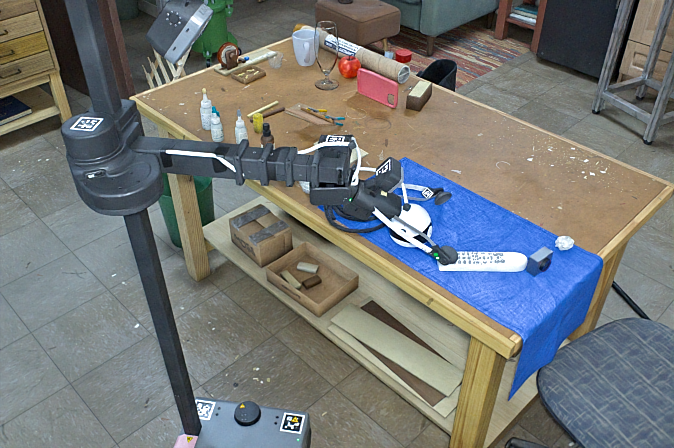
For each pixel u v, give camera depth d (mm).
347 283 2038
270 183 1585
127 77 3193
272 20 4446
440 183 1580
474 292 1282
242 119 1836
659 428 1362
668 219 2676
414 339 1917
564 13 3600
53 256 2512
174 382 1555
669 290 2345
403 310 2024
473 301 1262
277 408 1775
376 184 1143
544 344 1315
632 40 3472
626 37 3504
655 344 1543
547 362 1379
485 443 1651
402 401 1974
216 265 2467
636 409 1402
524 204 1512
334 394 1996
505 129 1785
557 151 1695
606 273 1714
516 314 1233
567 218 1469
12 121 3124
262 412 1760
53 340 2172
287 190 1561
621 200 1523
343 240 1420
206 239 2309
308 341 2166
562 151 1695
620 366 1495
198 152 1041
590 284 1362
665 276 2404
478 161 1658
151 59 3954
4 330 2208
